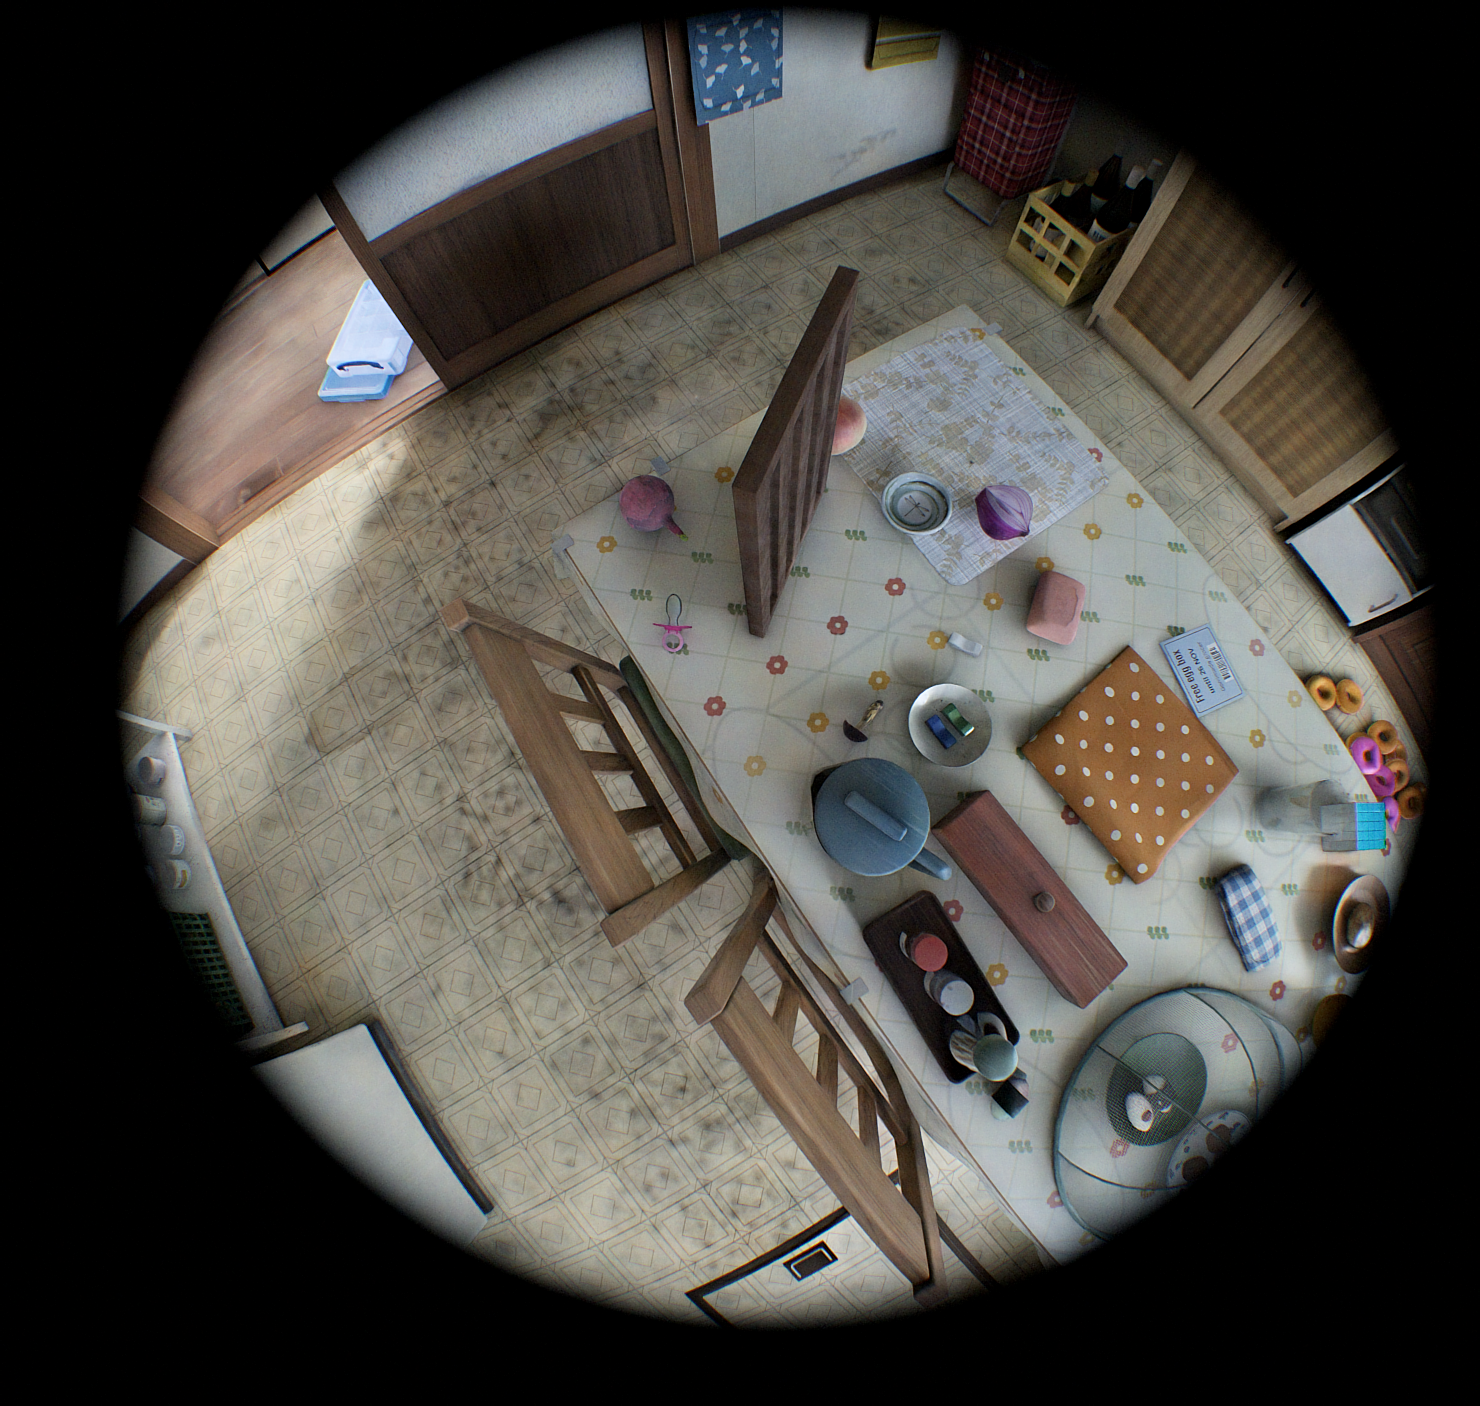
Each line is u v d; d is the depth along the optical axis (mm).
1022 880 620
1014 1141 587
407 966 1256
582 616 1481
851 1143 537
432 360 1549
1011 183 1708
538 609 1485
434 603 1488
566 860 1327
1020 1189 571
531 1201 1124
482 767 1380
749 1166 1159
